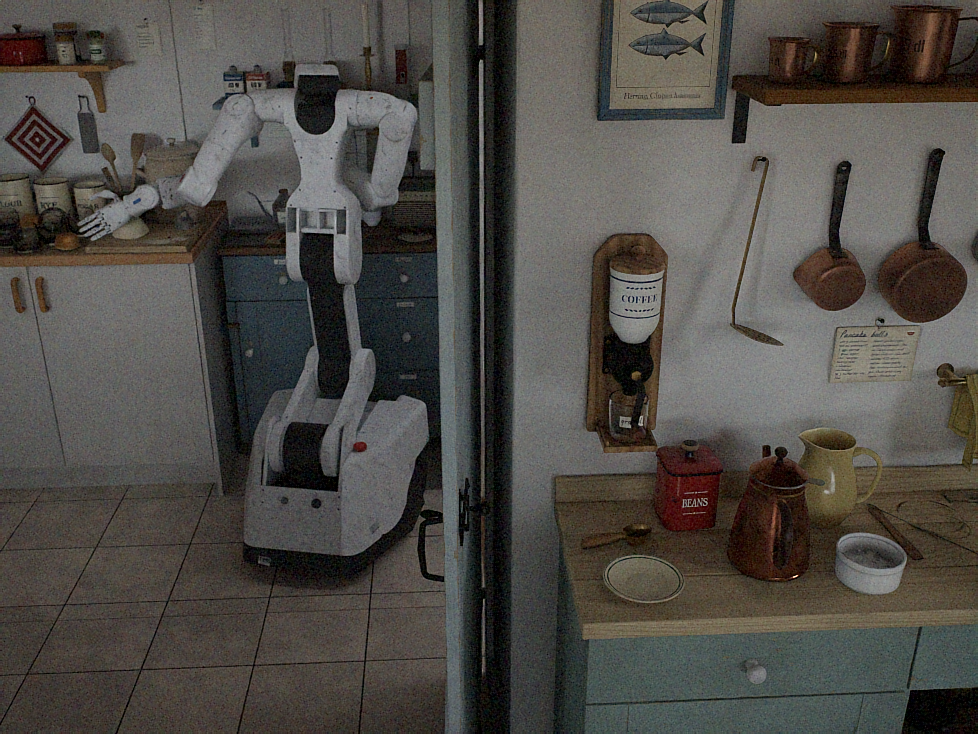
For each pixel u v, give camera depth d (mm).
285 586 3000
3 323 3188
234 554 3158
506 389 1876
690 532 1714
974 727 1872
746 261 1656
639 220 1618
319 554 2963
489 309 2167
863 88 1395
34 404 3306
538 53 1506
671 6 1479
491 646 2533
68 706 2532
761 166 1593
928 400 1781
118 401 3319
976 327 1730
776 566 1517
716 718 1596
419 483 3286
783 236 1642
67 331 3211
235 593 2969
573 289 1659
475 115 1880
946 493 1820
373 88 3538
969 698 1903
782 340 1718
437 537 3244
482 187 3038
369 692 2576
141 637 2782
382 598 2944
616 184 1592
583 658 1571
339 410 3034
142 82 3484
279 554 2985
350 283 2996
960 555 1648
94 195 3142
